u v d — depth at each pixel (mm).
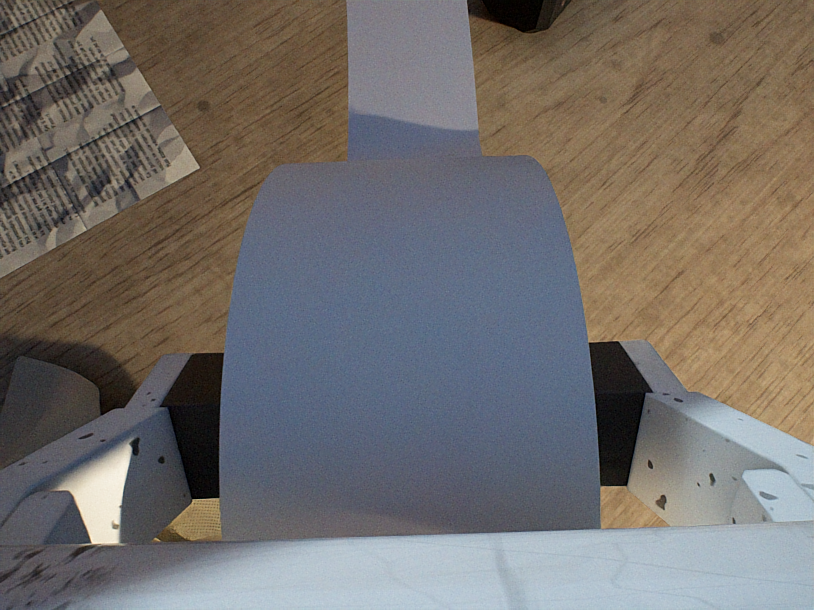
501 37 298
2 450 219
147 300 252
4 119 275
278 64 289
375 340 78
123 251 258
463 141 213
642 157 280
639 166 278
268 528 74
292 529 74
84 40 289
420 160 111
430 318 79
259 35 294
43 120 276
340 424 75
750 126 287
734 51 300
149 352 246
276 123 279
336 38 294
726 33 303
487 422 74
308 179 100
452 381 76
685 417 74
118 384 242
